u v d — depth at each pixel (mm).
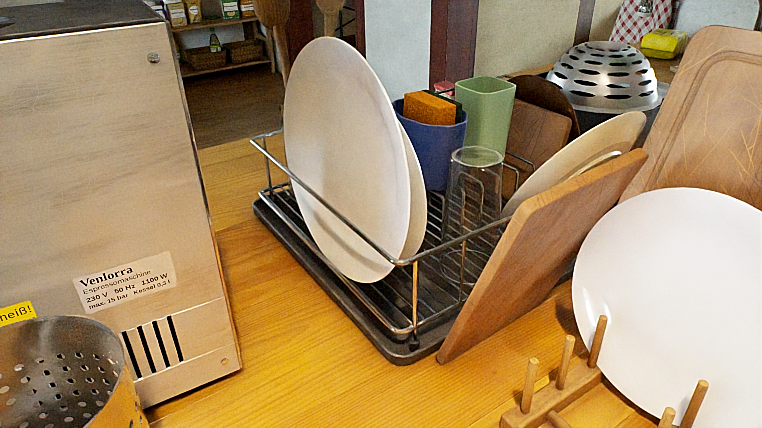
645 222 466
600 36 3433
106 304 417
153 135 380
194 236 431
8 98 326
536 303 590
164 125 381
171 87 372
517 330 575
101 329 335
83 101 348
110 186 380
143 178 390
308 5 4178
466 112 646
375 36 3206
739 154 447
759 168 436
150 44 354
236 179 896
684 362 449
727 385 423
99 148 365
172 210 412
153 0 4051
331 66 543
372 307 557
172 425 479
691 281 441
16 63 320
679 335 451
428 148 585
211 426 477
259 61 4476
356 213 580
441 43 2717
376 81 463
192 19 4130
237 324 591
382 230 541
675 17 1707
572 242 492
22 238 365
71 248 385
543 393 477
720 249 422
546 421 475
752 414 402
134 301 429
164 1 4045
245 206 817
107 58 344
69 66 335
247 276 666
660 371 465
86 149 361
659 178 499
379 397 501
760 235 393
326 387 513
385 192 520
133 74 356
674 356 455
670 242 453
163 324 452
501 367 530
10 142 337
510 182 736
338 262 617
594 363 497
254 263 689
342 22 5124
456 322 481
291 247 692
